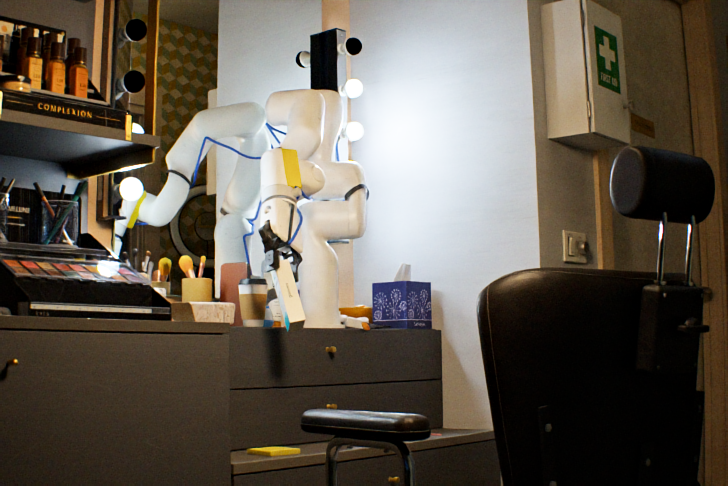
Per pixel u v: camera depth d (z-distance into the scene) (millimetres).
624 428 1538
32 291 1708
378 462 2144
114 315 1776
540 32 2607
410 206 2763
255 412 2127
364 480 2104
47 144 1941
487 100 2627
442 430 2548
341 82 2810
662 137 3357
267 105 2461
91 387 1614
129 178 2166
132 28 2196
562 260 2577
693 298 1546
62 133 1848
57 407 1559
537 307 1500
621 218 3044
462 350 2614
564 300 1502
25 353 1525
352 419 1632
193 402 1776
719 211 3503
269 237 2096
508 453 1492
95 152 2035
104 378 1636
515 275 1529
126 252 2142
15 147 1958
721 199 3503
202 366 1801
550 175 2569
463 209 2649
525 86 2555
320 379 2289
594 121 2503
